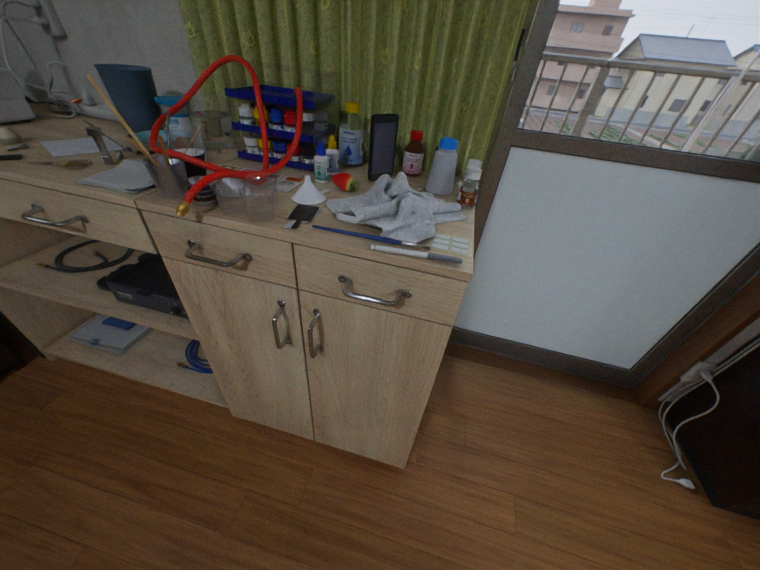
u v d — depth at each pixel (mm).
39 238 994
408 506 862
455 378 1217
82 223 581
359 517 831
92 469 863
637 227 911
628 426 1125
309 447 960
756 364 901
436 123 756
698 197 829
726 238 872
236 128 682
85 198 538
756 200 803
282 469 905
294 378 733
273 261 517
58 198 555
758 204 807
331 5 663
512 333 1272
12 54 972
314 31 704
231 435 967
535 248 1026
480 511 869
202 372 1054
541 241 1007
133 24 831
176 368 1062
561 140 820
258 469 899
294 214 517
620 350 1189
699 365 1007
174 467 884
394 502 866
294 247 487
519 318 1217
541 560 798
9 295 956
